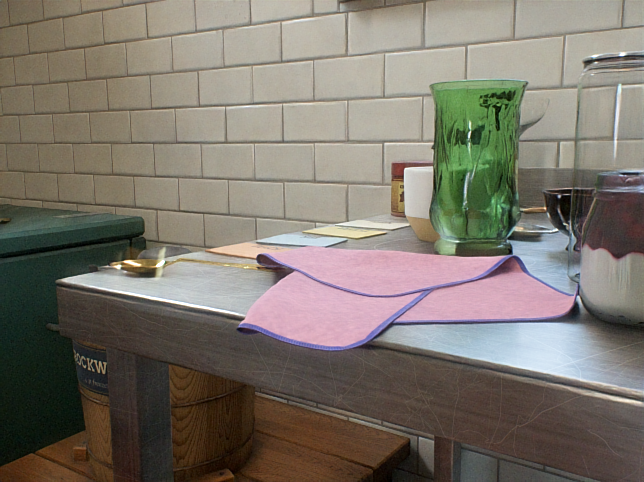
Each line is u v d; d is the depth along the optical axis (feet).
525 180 3.302
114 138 5.142
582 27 3.105
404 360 1.082
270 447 3.810
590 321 1.214
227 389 3.337
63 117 5.473
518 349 1.055
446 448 3.568
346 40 3.842
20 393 3.921
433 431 1.069
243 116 4.364
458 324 1.199
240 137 4.403
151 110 4.867
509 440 0.996
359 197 3.931
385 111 3.754
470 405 1.025
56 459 3.708
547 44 3.205
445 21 3.480
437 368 1.049
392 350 1.098
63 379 4.154
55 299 4.058
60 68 5.404
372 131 3.819
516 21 3.274
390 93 3.720
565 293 1.401
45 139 5.658
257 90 4.265
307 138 4.090
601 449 0.920
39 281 3.959
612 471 0.916
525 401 0.973
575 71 3.147
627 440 0.899
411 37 3.604
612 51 3.047
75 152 5.446
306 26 3.983
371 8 3.724
